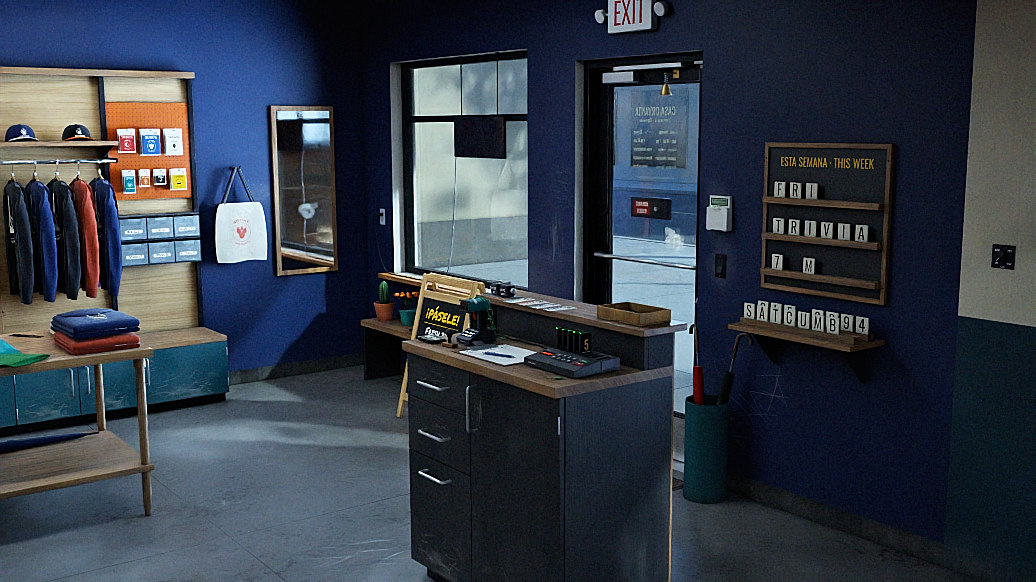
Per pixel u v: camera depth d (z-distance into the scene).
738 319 5.099
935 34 4.143
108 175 6.750
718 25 5.022
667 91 5.388
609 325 3.640
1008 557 4.109
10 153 6.417
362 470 5.598
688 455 5.101
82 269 6.489
